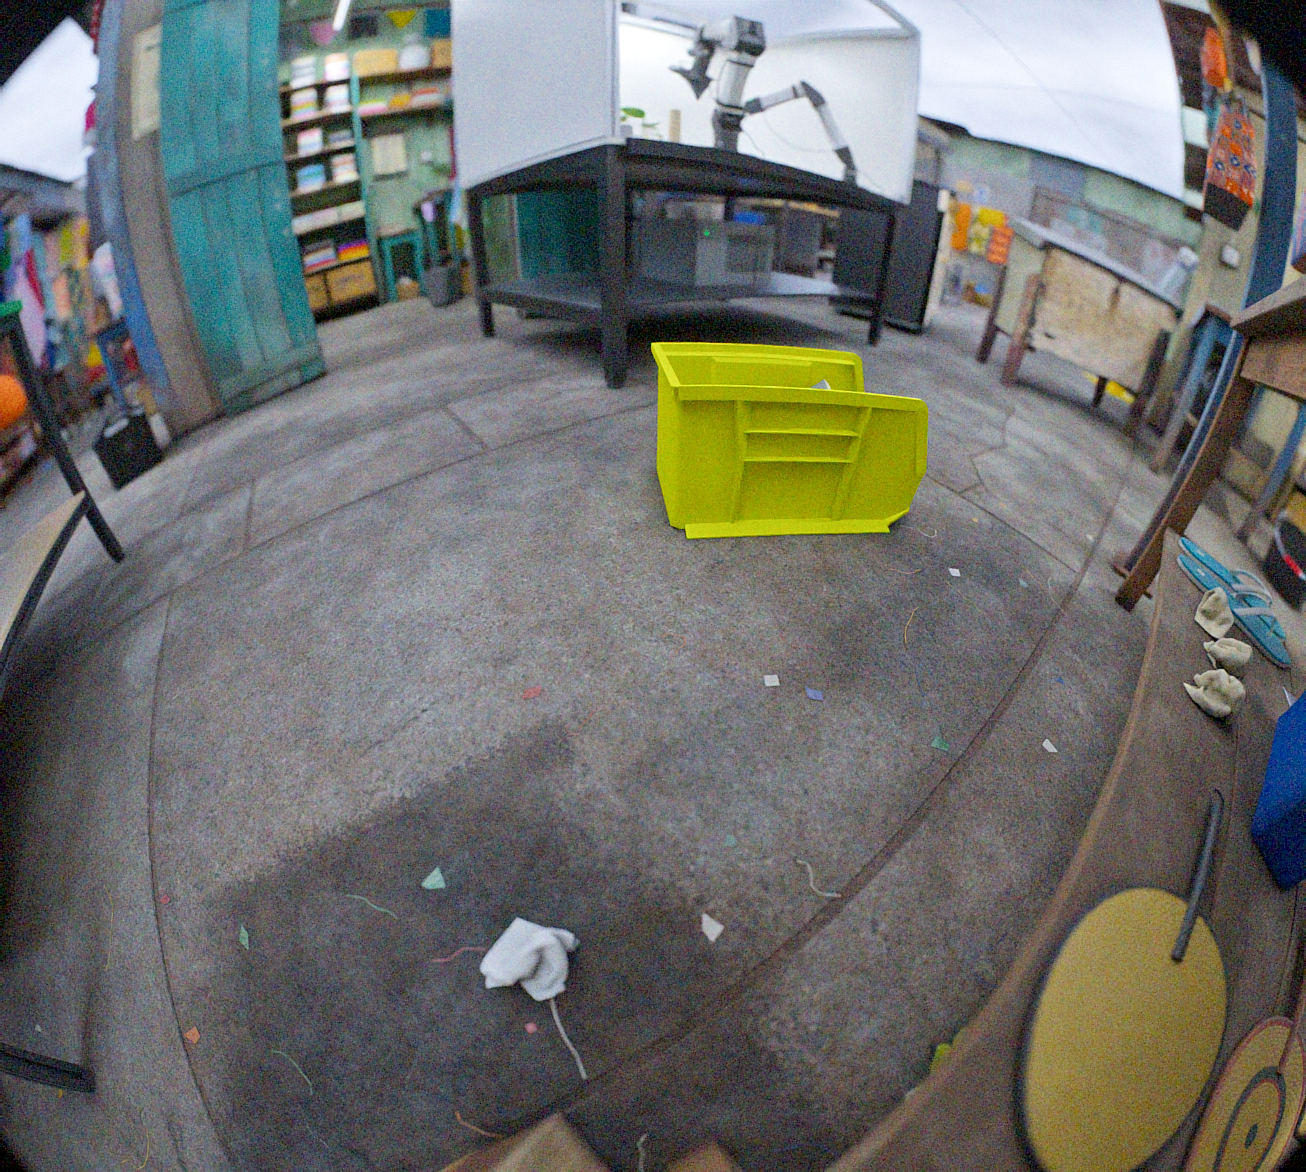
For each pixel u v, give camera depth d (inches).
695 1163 7.97
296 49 49.66
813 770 19.66
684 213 134.70
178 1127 5.40
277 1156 6.56
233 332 49.69
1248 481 53.14
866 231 78.93
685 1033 12.54
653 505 33.71
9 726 16.14
